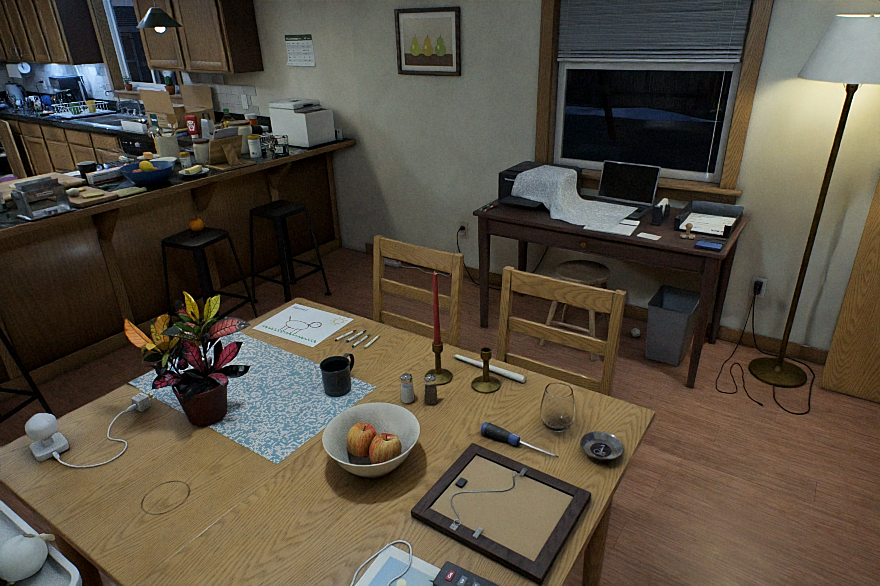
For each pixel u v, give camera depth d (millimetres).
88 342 3311
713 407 2785
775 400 2815
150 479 1388
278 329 2031
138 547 1212
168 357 1473
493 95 3588
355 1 3907
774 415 2722
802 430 2623
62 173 3579
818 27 2600
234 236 3967
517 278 1940
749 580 1955
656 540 2104
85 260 3201
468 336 3457
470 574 1100
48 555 1181
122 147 5078
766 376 2968
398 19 3761
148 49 4839
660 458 2481
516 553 1145
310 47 4272
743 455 2487
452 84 3721
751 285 3143
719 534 2123
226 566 1162
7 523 1269
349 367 1663
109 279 3330
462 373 1751
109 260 3299
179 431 1545
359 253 4725
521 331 1995
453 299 2131
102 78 5960
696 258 2681
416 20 3693
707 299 2709
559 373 1956
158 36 4708
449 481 1324
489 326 3560
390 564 1151
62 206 2883
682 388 2929
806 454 2485
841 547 2066
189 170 3411
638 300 3545
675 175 3233
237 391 1700
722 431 2628
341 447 1415
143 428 1562
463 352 1859
